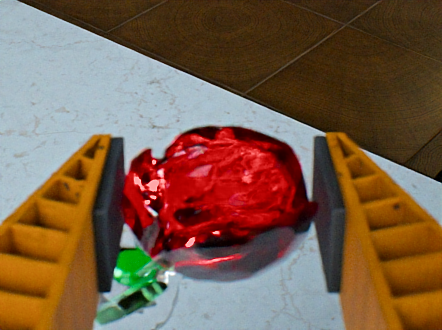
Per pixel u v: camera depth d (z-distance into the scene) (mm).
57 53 560
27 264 126
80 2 2075
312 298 410
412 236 133
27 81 539
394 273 122
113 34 1976
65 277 121
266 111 515
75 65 550
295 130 502
